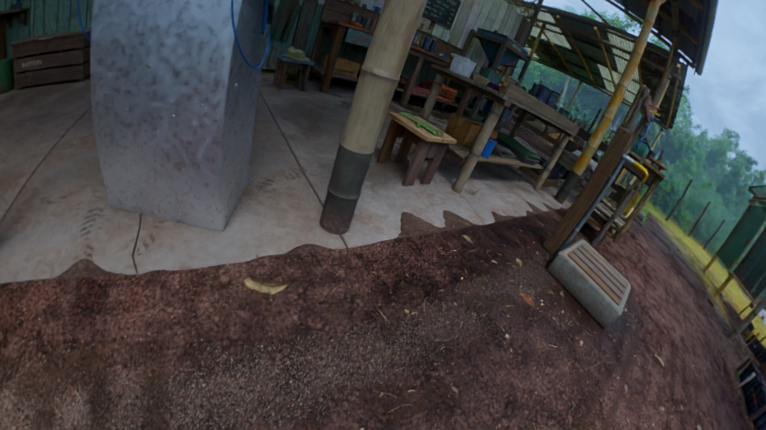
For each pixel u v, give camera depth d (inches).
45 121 31.52
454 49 141.36
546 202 82.63
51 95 40.25
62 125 33.19
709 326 54.71
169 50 17.93
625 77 61.35
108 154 22.04
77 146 30.95
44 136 28.38
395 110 114.46
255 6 20.36
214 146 24.37
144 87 19.23
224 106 22.28
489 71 61.32
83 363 12.30
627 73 60.43
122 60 16.95
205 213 28.80
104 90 17.97
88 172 28.09
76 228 20.92
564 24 171.79
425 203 53.19
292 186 43.51
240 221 33.26
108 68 16.86
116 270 20.50
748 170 418.81
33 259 14.84
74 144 30.95
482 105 191.33
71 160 27.98
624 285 44.09
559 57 266.25
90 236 21.36
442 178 66.78
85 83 52.36
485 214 58.28
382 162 62.09
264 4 20.71
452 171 73.48
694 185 301.83
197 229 29.46
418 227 45.87
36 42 32.33
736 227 99.79
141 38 16.40
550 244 53.77
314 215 39.36
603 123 71.12
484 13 138.32
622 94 64.03
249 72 26.34
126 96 19.15
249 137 34.73
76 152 29.80
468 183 70.17
